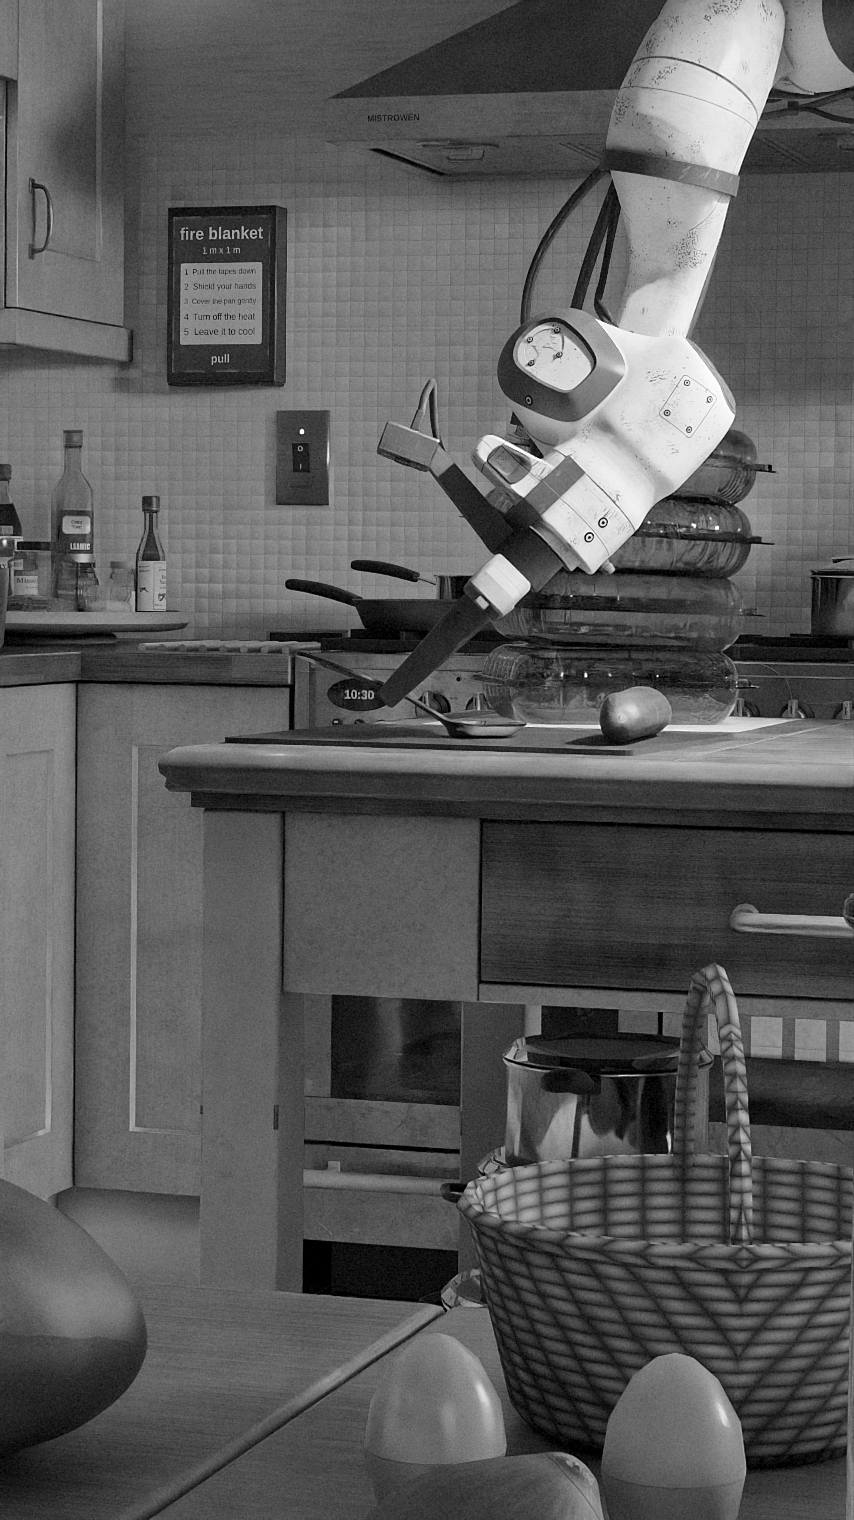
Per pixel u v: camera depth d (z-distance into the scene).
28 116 4.907
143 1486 1.078
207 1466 1.109
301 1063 2.532
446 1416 1.015
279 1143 2.491
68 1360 1.075
